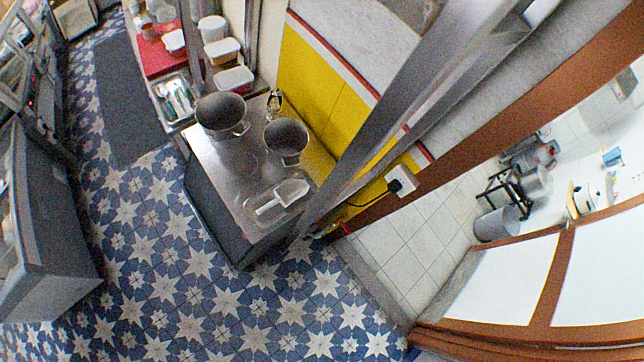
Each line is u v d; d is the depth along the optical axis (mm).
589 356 426
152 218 1318
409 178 647
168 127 827
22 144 588
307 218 586
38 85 765
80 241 989
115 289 1076
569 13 185
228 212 853
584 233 934
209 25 926
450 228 1989
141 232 1263
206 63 986
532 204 1924
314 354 1332
